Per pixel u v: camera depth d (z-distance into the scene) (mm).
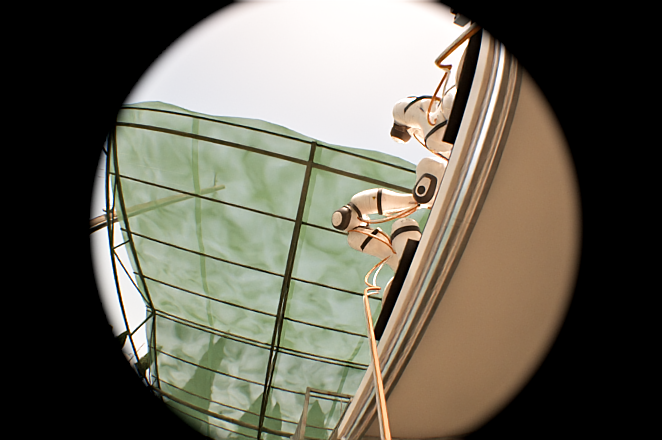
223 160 2501
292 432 4677
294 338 4123
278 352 4386
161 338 4269
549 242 390
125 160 2594
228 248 3144
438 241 380
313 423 4668
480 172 316
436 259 371
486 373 510
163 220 3003
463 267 411
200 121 2322
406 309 439
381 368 483
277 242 3018
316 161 2454
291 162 2473
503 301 435
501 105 284
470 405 558
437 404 551
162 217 2983
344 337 3983
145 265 3533
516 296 431
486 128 298
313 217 2813
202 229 3005
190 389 4500
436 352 483
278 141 2383
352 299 3483
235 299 3711
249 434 4707
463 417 582
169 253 3323
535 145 334
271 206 2775
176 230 3069
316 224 2870
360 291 3396
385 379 460
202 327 4283
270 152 2329
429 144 699
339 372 4455
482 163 312
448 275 372
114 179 2754
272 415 4615
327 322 3811
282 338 4173
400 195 938
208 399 4527
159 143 2450
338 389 4509
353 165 2449
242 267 3340
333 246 3007
